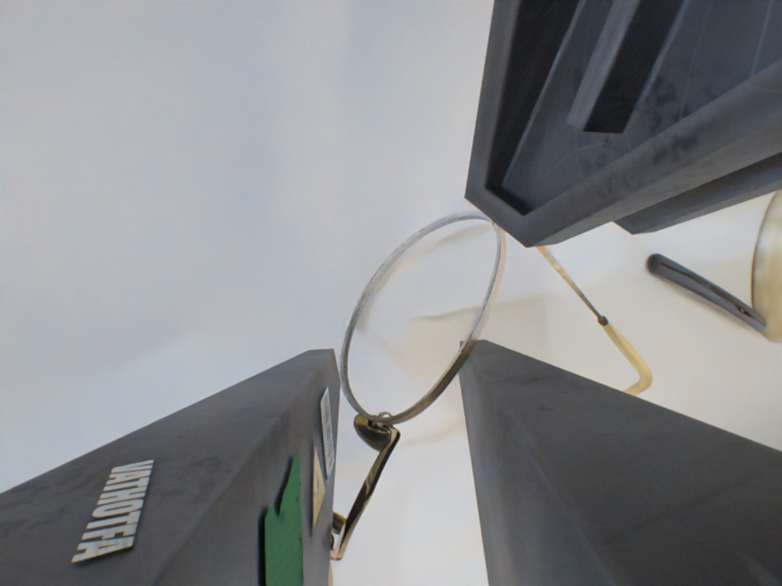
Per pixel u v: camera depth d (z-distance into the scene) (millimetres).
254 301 119
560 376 75
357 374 137
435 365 151
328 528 91
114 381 105
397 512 150
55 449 100
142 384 108
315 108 121
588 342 191
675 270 207
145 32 100
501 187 63
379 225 135
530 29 51
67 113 95
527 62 53
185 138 106
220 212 112
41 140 93
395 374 143
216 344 115
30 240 94
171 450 54
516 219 58
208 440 57
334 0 120
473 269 155
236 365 118
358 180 130
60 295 98
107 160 99
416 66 135
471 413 96
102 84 97
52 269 96
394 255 132
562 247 176
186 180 107
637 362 151
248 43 111
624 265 197
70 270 98
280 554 58
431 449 154
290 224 121
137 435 60
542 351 177
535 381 73
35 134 93
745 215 247
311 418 82
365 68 127
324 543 87
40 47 91
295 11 116
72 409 101
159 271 107
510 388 70
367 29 126
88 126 97
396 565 152
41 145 93
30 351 96
